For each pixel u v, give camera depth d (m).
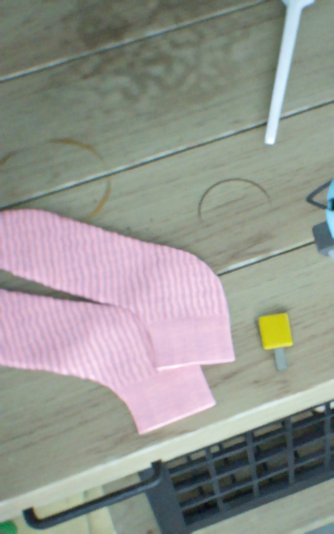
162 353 0.975
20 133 1.074
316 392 0.982
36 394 0.969
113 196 1.048
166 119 1.083
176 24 1.128
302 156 1.068
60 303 0.997
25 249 1.018
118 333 0.986
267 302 1.007
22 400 0.967
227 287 1.012
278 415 1.090
